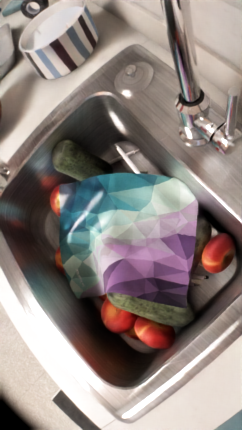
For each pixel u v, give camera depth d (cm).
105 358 34.9
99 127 48.4
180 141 38.9
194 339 31.9
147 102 40.7
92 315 42.6
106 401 28.2
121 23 46.5
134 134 49.4
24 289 32.1
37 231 46.6
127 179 46.8
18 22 49.6
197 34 34.7
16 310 31.1
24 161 37.8
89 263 45.2
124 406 28.3
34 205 45.6
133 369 36.2
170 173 48.8
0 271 32.6
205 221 46.5
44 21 38.7
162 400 29.0
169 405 29.1
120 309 39.7
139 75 41.2
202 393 29.9
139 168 53.8
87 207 44.7
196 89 29.1
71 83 42.2
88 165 44.5
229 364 31.2
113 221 45.4
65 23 38.0
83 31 38.2
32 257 39.0
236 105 25.0
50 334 30.5
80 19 36.0
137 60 43.1
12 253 33.9
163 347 37.6
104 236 43.4
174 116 40.0
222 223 45.7
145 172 50.2
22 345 103.5
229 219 40.2
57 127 39.9
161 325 40.7
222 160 38.3
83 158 43.3
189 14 19.3
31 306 31.4
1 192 36.3
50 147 41.2
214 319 32.8
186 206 47.4
